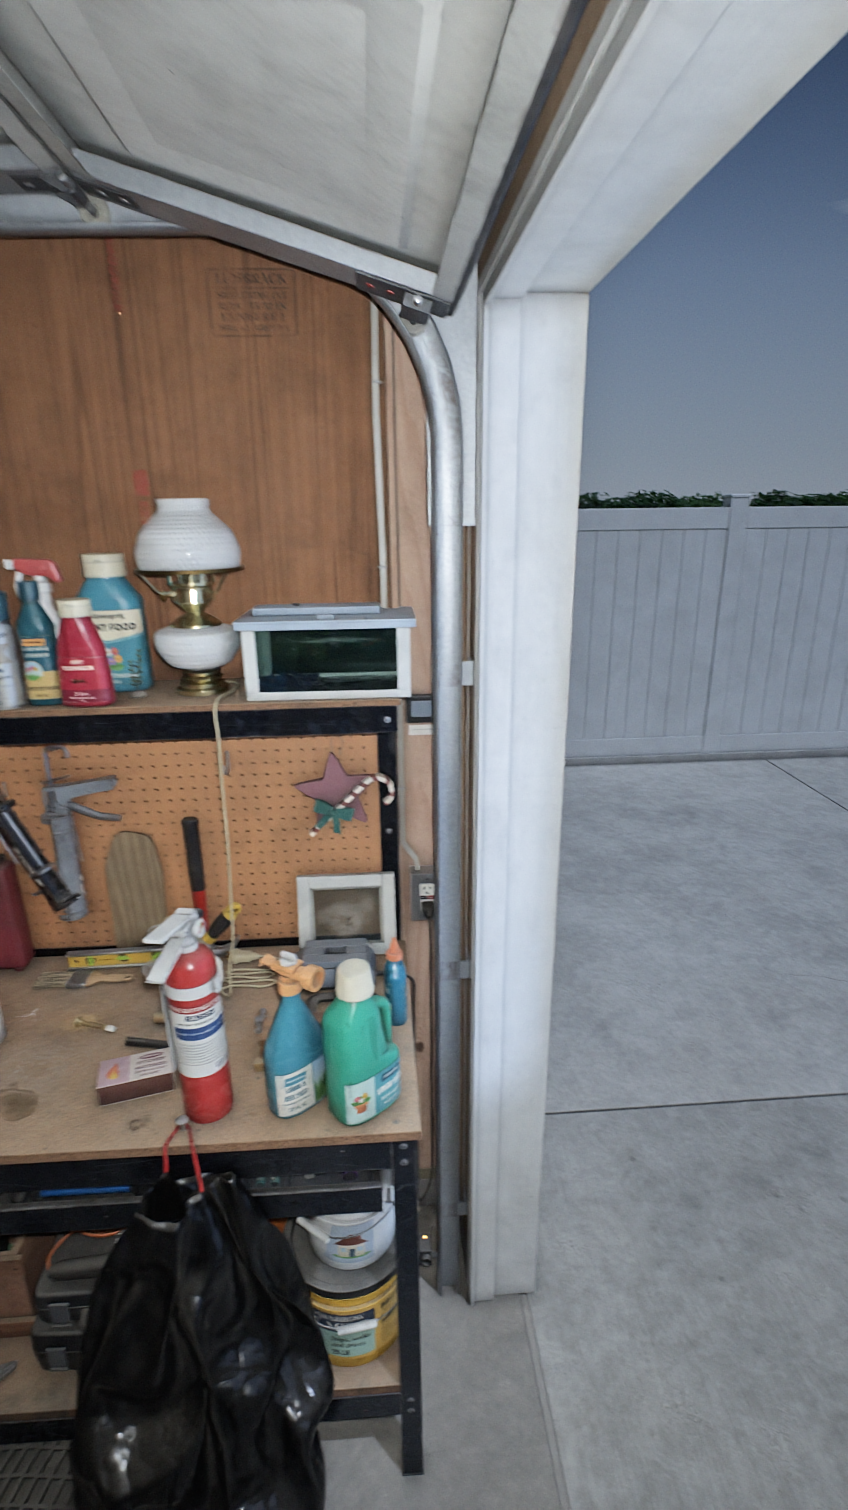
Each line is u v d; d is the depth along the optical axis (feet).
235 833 5.056
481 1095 5.079
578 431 3.732
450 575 4.032
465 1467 4.754
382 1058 3.732
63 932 5.226
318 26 1.806
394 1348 4.628
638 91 1.762
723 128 2.015
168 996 3.546
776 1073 8.077
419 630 4.868
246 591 4.726
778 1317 5.616
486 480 3.716
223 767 4.750
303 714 4.202
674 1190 6.702
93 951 5.082
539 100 1.671
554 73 1.573
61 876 4.867
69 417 4.327
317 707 4.187
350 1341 4.426
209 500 4.530
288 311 4.218
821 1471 4.691
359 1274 4.348
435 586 3.975
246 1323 3.823
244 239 3.244
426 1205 6.600
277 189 2.875
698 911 11.386
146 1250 3.434
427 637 4.887
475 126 2.049
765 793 16.073
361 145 2.339
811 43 1.644
